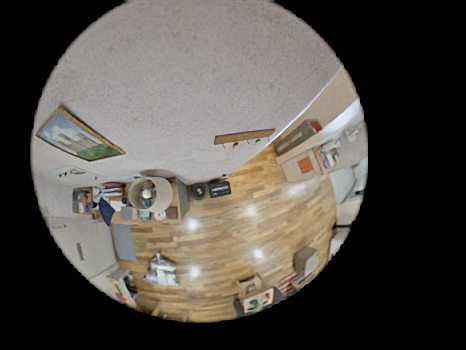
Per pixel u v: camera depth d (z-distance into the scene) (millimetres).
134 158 452
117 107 191
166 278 924
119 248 1236
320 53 88
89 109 163
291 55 123
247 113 301
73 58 58
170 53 125
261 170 1814
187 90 200
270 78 185
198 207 1596
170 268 1050
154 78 159
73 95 115
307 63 128
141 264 1157
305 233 1240
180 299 858
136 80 152
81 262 451
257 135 423
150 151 420
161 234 1414
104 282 537
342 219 959
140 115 234
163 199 585
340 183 1526
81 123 176
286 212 1475
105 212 779
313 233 1196
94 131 229
